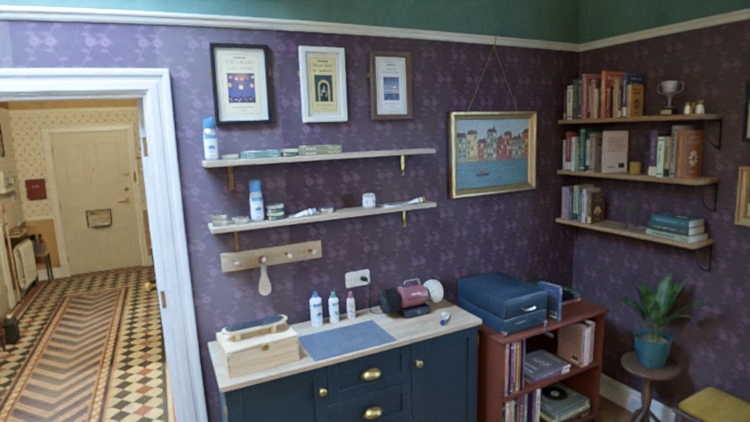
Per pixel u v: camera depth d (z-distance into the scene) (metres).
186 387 2.093
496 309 2.309
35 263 6.079
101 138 6.306
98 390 3.318
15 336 4.138
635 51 2.600
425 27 2.429
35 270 5.736
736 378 2.263
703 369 2.419
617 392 2.930
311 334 2.159
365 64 2.304
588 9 2.854
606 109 2.619
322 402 1.939
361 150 2.357
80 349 4.007
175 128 1.952
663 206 2.551
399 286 2.569
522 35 2.730
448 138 2.586
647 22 2.513
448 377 2.244
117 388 3.354
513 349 2.304
